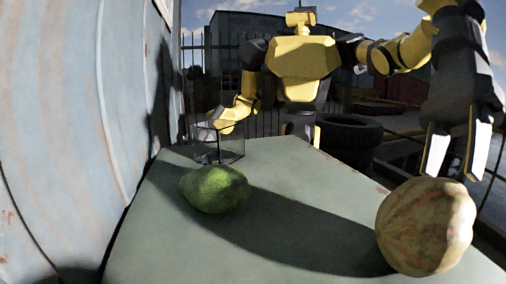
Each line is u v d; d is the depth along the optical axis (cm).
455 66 10.1
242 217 20.1
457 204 6.9
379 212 13.1
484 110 6.7
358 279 11.2
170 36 63.6
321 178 28.5
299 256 14.5
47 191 7.3
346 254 14.1
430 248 7.1
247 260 14.3
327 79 62.5
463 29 8.0
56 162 8.9
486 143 6.7
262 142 47.1
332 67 58.4
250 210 21.4
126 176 21.6
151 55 38.7
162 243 15.4
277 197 24.0
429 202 8.6
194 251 15.0
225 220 19.5
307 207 21.6
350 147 171.0
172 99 70.3
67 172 10.2
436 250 6.7
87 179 13.2
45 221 6.2
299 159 36.3
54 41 7.3
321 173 30.2
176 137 74.8
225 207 19.0
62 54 8.8
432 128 13.8
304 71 60.8
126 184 21.2
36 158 6.5
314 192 24.7
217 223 19.0
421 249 7.6
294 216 20.1
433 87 14.1
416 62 27.2
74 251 8.4
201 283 11.7
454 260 5.8
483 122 7.0
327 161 35.0
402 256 8.8
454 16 8.8
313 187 26.0
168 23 53.2
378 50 34.9
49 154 8.1
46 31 5.8
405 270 8.5
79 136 12.6
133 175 25.6
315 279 12.0
